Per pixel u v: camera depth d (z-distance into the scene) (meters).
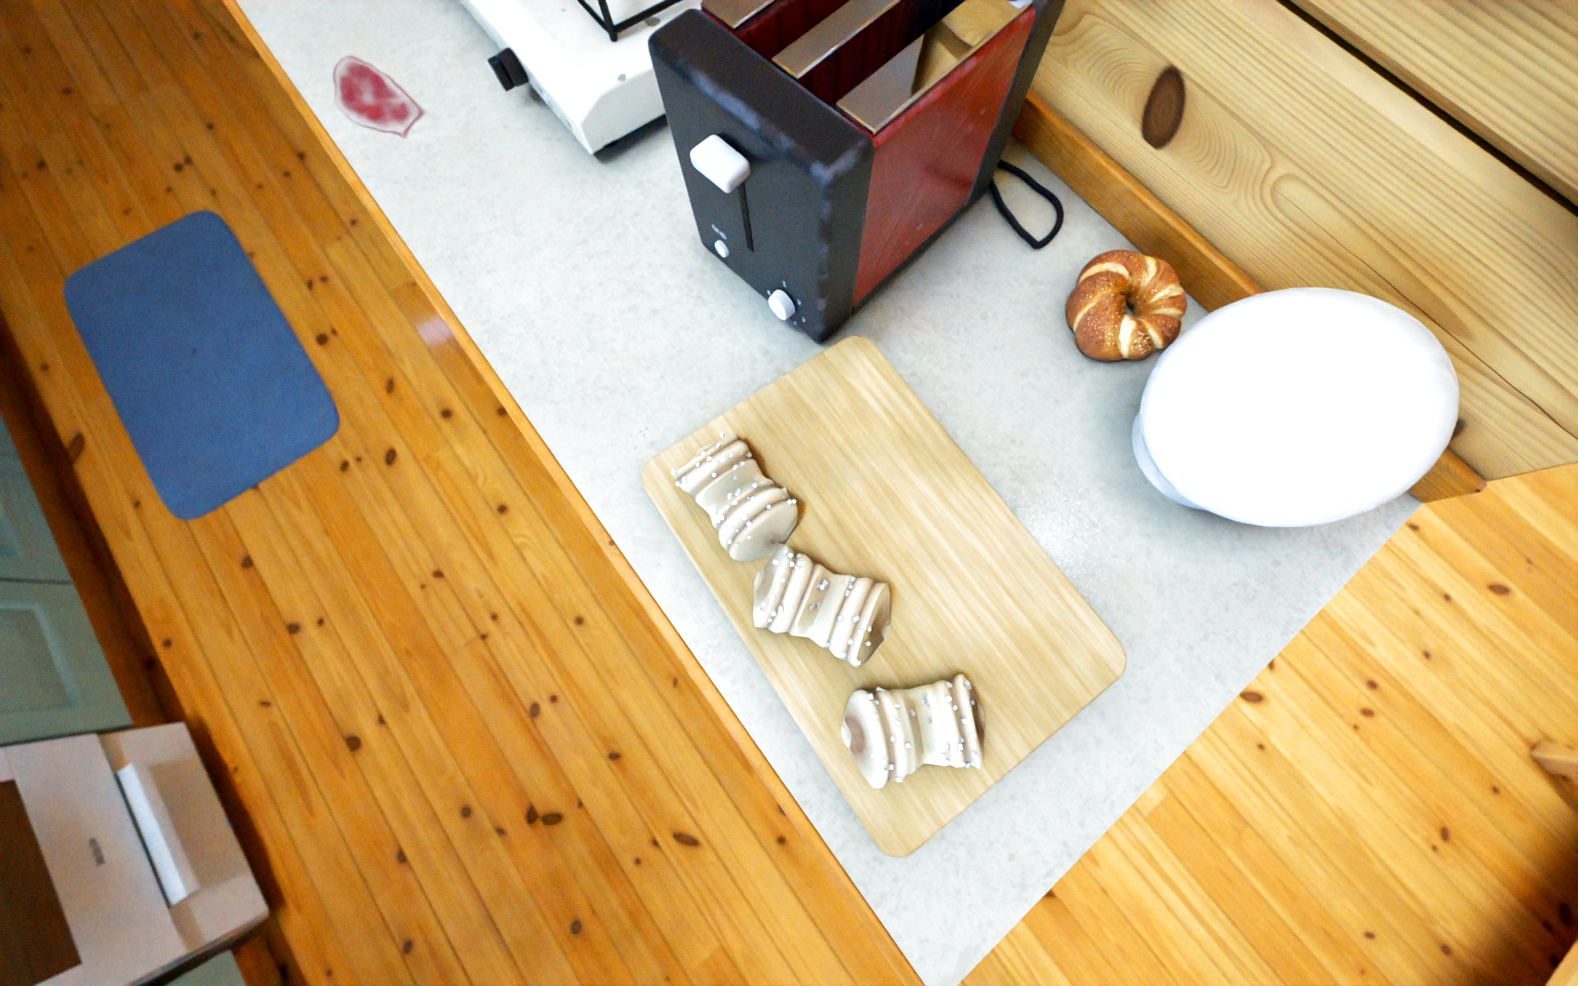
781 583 0.343
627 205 0.487
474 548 1.297
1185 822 1.164
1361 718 1.228
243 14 0.543
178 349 1.421
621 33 0.461
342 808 1.142
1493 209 0.306
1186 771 1.191
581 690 1.214
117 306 1.453
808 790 0.360
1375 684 1.249
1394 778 1.194
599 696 1.212
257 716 1.188
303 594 1.261
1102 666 0.368
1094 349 0.436
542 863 1.121
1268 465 0.310
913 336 0.456
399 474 1.345
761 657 0.365
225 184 1.576
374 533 1.303
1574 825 1.175
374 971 1.066
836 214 0.306
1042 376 0.447
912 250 0.449
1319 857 1.150
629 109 0.470
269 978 1.041
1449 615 1.296
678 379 0.441
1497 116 0.284
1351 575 0.406
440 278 0.463
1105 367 0.451
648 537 0.405
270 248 1.518
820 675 0.363
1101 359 0.443
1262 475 0.314
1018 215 0.492
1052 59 0.453
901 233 0.405
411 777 1.161
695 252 0.475
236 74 1.691
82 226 1.527
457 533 1.307
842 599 0.343
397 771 1.163
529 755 1.176
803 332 0.455
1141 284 0.441
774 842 1.139
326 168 1.598
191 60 1.704
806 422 0.413
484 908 1.098
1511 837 1.166
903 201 0.367
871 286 0.436
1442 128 0.306
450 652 1.232
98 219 1.535
